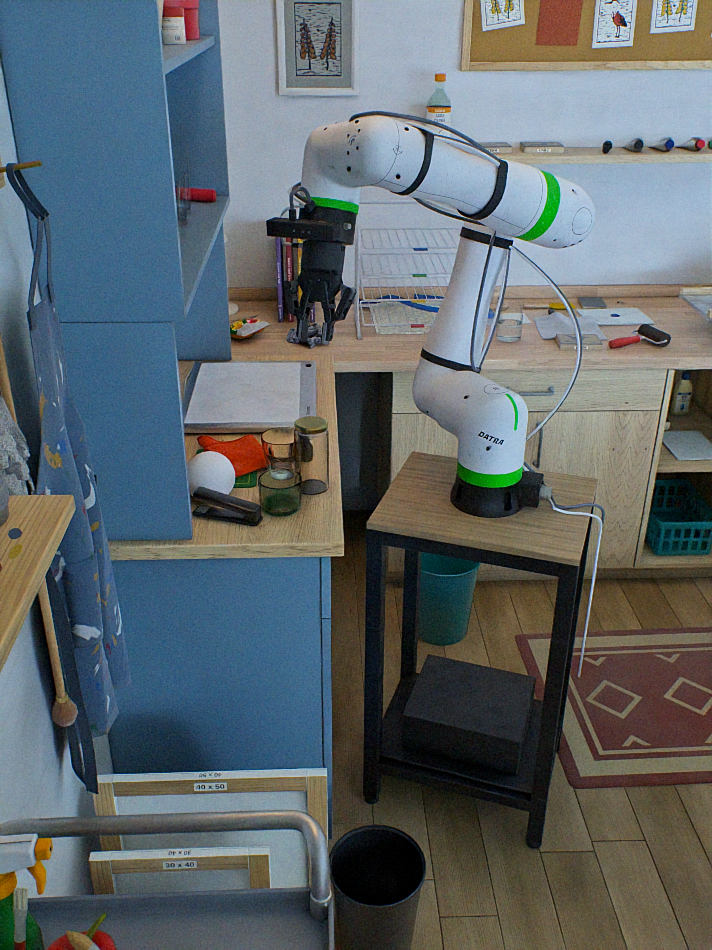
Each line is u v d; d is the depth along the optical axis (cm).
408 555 226.1
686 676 266.1
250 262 306.5
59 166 137.0
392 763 217.1
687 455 292.0
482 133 290.7
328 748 191.5
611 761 236.7
